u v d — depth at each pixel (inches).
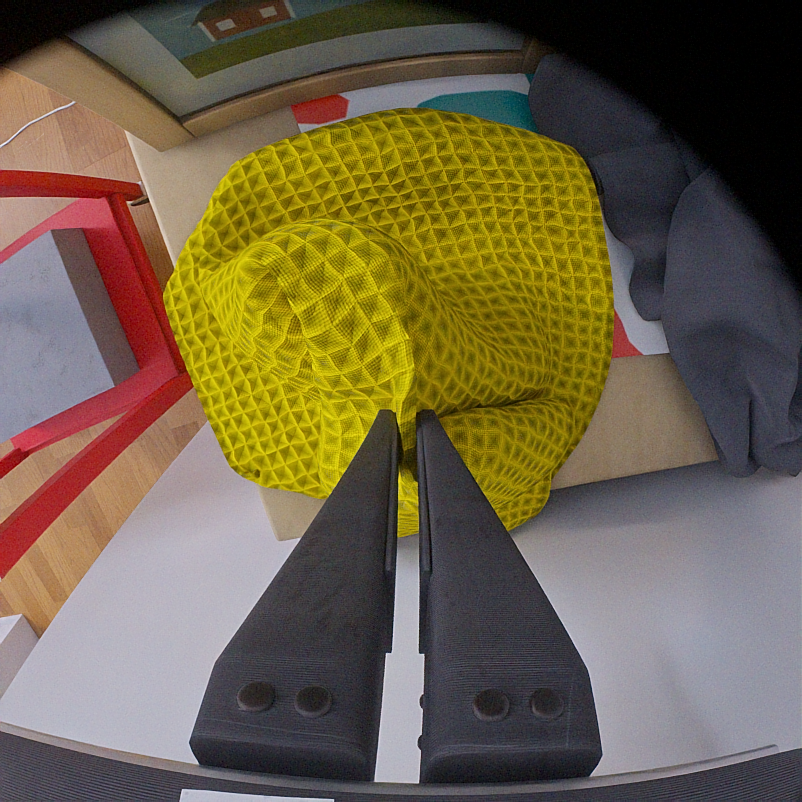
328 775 2.39
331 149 5.38
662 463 7.86
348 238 4.15
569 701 2.15
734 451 6.49
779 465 6.36
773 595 5.50
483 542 3.18
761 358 5.07
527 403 6.67
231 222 6.28
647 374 7.05
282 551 11.50
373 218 6.37
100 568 13.81
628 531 8.23
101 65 3.19
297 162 5.56
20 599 58.45
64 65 2.89
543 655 2.38
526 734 2.07
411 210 6.16
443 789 2.24
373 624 2.79
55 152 29.81
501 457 5.94
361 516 3.57
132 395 33.43
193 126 5.46
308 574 3.13
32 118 27.45
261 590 10.46
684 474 8.99
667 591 6.71
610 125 4.57
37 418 30.79
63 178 20.27
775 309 4.46
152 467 46.13
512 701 2.22
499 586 2.84
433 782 2.31
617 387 7.32
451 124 4.87
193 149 6.15
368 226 4.43
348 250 4.12
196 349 8.07
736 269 4.25
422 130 4.99
